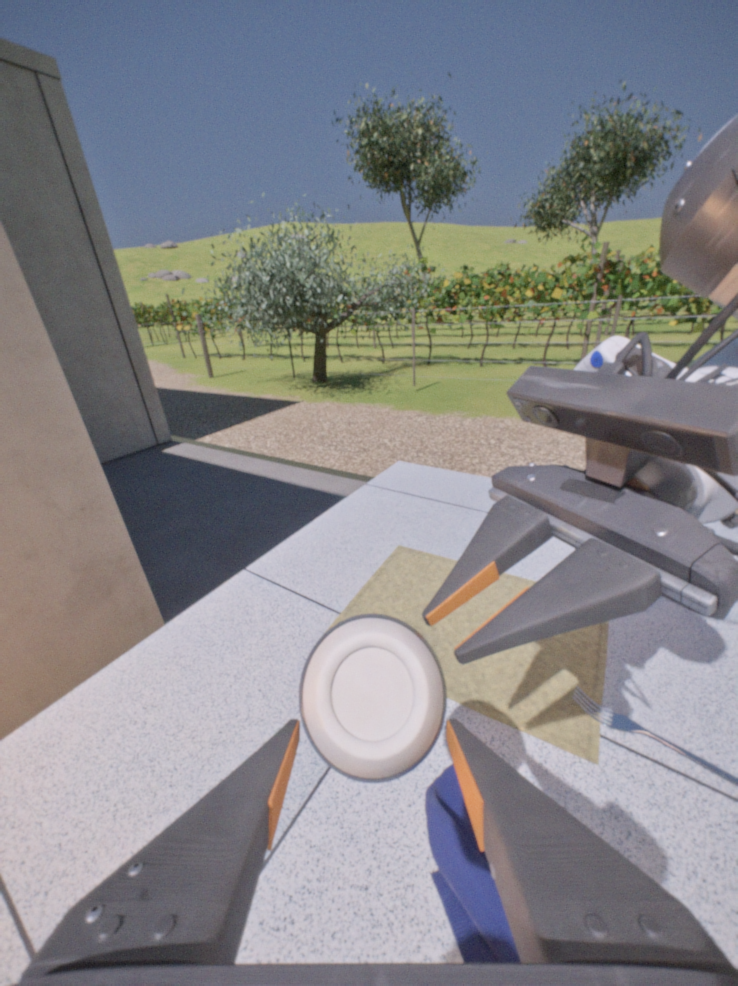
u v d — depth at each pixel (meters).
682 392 0.176
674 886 0.365
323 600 0.739
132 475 3.787
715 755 0.460
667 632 0.621
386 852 0.400
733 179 0.190
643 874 0.100
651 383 0.189
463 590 0.233
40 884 0.397
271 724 0.529
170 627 0.704
